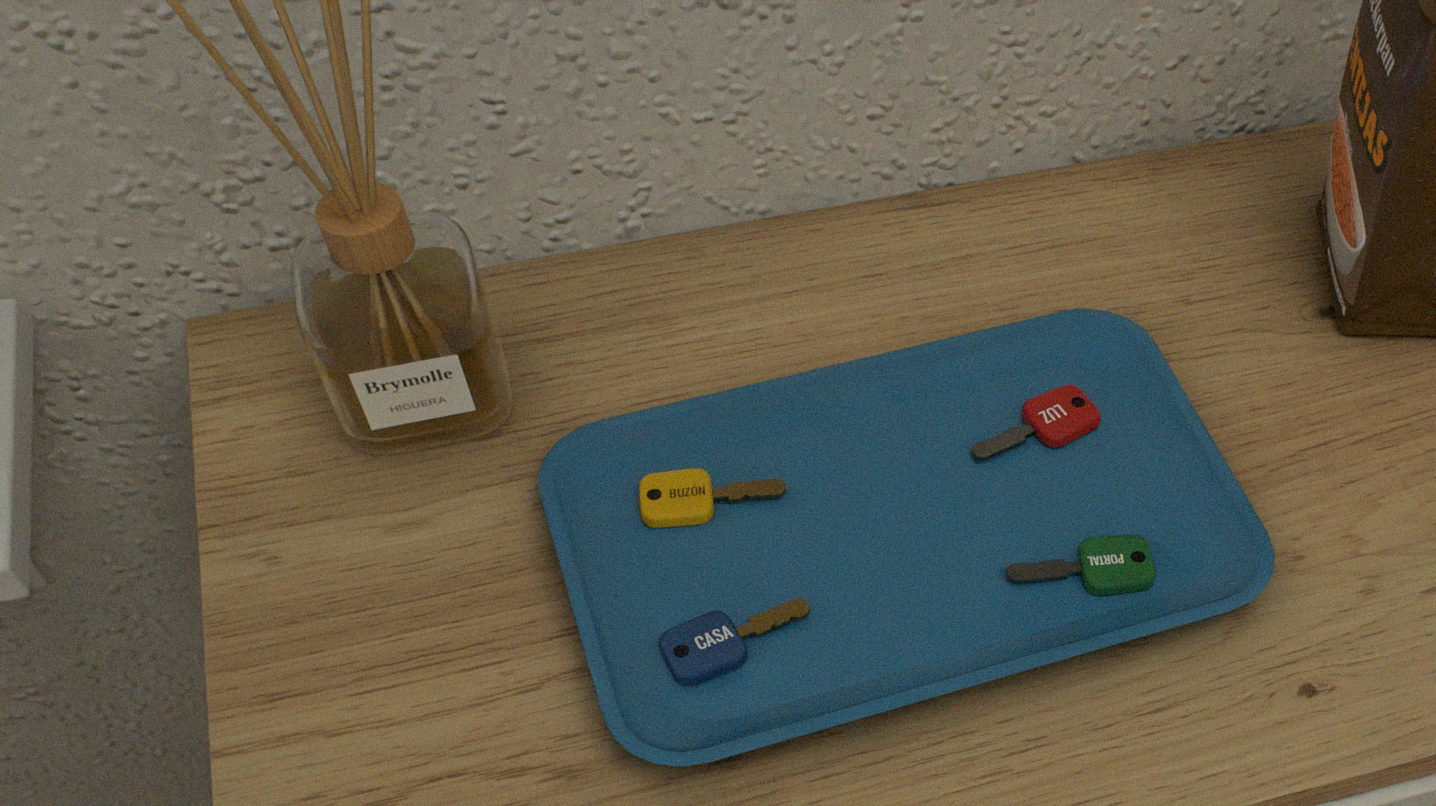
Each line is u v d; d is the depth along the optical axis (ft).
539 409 2.195
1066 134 2.531
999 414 2.202
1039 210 2.470
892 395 2.206
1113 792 1.900
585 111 2.238
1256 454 2.210
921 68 2.352
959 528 2.087
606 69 2.198
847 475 2.129
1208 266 2.417
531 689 1.943
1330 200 2.353
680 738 1.877
